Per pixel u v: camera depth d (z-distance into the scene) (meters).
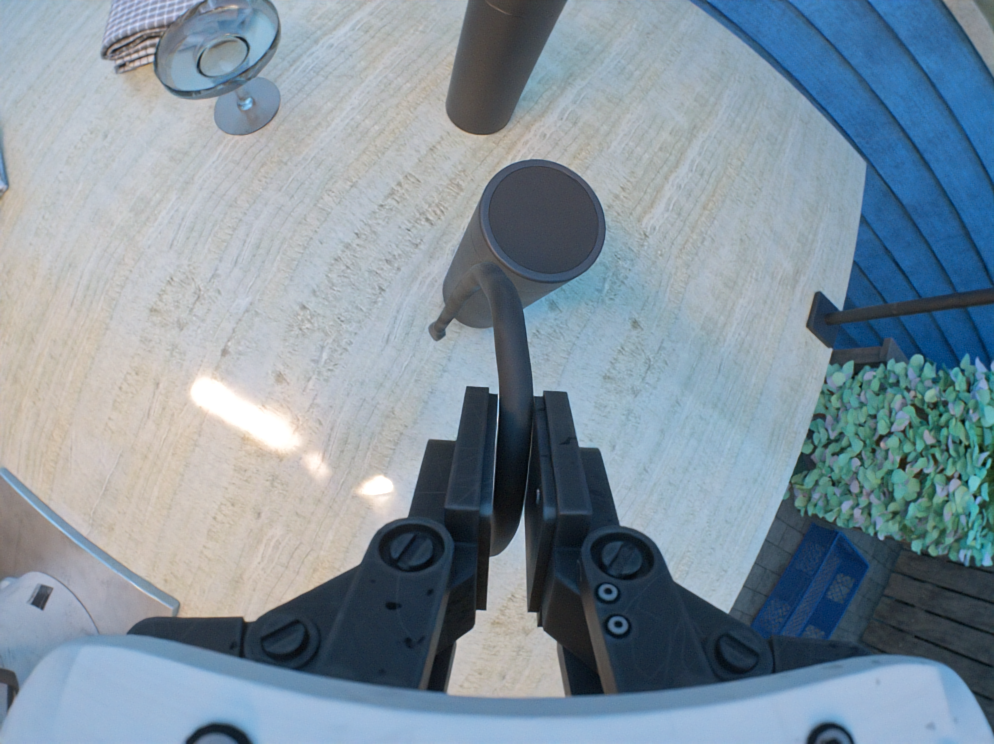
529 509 0.091
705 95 0.509
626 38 0.483
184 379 0.362
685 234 0.489
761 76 0.540
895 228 0.779
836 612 1.567
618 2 0.484
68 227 0.326
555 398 0.094
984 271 0.664
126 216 0.345
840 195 0.570
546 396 0.094
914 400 0.584
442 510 0.074
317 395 0.393
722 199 0.505
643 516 0.468
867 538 1.793
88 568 0.310
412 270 0.416
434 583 0.054
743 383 0.504
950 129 0.488
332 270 0.399
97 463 0.334
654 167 0.482
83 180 0.329
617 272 0.466
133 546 0.341
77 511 0.324
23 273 0.309
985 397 0.435
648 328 0.473
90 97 0.324
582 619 0.061
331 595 0.056
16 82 0.283
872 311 0.450
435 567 0.056
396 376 0.411
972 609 1.225
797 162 0.547
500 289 0.105
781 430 0.519
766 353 0.514
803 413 0.530
